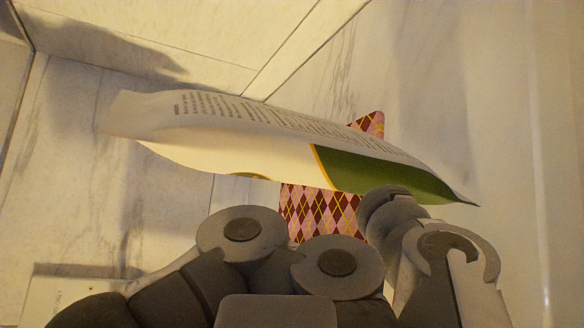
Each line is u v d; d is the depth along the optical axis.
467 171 0.215
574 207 0.182
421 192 0.190
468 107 0.223
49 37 0.495
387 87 0.305
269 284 0.083
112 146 0.559
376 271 0.081
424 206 0.242
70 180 0.529
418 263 0.101
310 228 0.377
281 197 0.467
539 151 0.180
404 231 0.116
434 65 0.257
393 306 0.117
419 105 0.264
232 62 0.515
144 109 0.172
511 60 0.202
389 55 0.310
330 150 0.168
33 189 0.509
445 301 0.088
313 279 0.079
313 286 0.077
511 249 0.182
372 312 0.073
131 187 0.559
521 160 0.186
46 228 0.507
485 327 0.081
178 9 0.407
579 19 0.254
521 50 0.197
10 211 0.494
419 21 0.282
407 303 0.095
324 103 0.410
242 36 0.448
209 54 0.499
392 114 0.292
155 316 0.072
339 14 0.389
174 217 0.576
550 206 0.174
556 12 0.207
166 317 0.072
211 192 0.600
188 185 0.593
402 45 0.296
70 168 0.531
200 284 0.078
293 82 0.516
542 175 0.177
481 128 0.211
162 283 0.076
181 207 0.583
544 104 0.187
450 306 0.087
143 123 0.149
